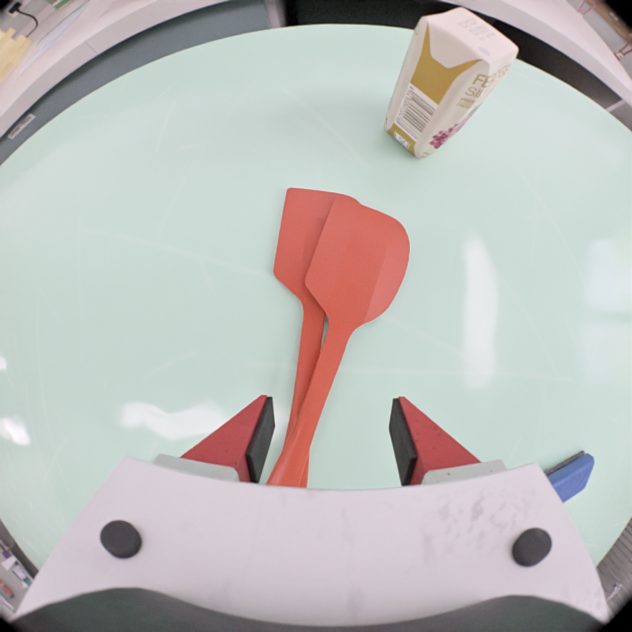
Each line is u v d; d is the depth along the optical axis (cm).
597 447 16.4
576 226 15.3
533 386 16.6
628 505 16.3
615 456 16.2
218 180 16.8
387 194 16.3
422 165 16.0
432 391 17.0
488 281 16.3
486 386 16.8
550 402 16.5
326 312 15.8
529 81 14.2
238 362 17.6
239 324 17.4
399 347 16.9
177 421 18.2
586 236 15.3
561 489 14.2
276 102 16.1
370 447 17.5
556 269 15.8
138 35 17.1
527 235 15.8
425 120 11.5
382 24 31.3
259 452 7.5
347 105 15.9
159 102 16.5
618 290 15.3
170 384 18.0
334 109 16.0
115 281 17.7
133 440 18.6
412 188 16.2
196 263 17.3
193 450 6.6
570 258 15.6
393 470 17.6
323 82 15.8
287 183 16.6
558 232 15.6
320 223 16.1
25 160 17.6
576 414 16.4
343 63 15.6
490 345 16.6
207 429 18.1
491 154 15.5
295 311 17.1
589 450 16.5
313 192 16.2
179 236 17.2
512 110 14.9
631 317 15.2
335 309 15.8
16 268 18.5
